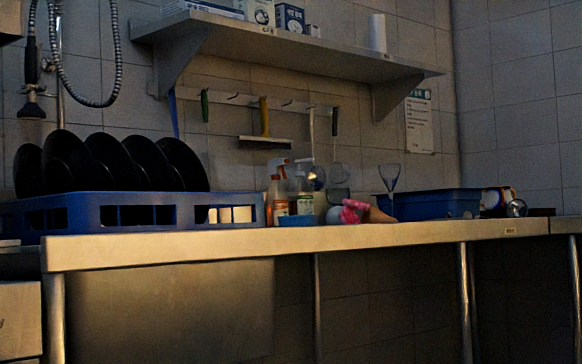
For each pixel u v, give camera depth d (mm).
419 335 3252
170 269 1545
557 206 3255
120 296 1457
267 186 2659
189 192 1607
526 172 3358
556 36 3268
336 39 2998
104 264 1347
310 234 1744
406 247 3233
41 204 1516
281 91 2747
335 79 2975
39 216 1722
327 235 1787
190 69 2447
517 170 3388
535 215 2957
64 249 1293
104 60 2215
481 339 3504
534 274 3325
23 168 1719
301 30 2577
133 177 1543
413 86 3000
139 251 1402
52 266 1274
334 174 2926
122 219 1594
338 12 3020
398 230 1992
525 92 3366
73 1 2156
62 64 2034
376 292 3060
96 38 2201
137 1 2316
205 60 2496
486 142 3499
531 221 2541
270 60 2627
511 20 3418
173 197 1573
